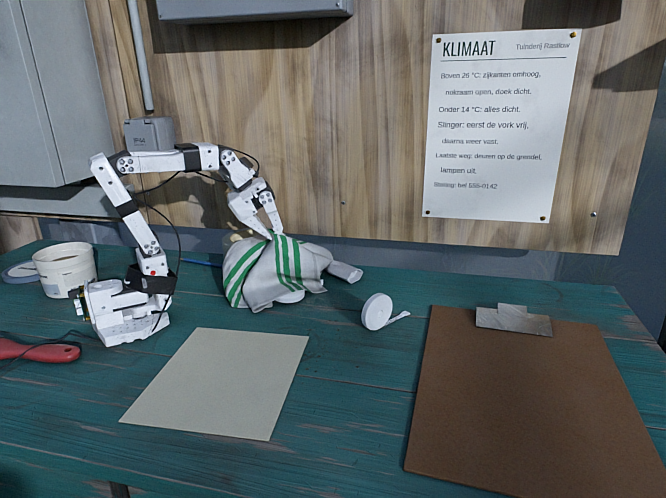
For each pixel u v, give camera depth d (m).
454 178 0.752
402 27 0.689
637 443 0.428
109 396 0.514
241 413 0.481
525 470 0.402
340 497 0.385
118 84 0.845
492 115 0.702
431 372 0.535
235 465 0.419
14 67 0.702
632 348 0.577
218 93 0.802
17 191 0.953
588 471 0.399
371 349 0.589
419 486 0.393
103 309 0.613
